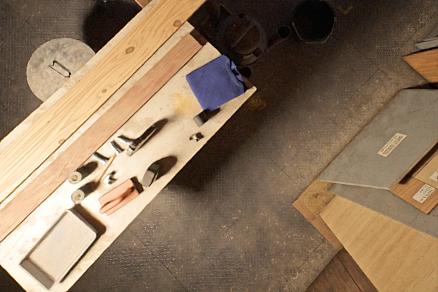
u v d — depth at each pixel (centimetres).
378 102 177.0
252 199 172.7
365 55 178.5
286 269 170.9
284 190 173.3
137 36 88.7
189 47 88.7
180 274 170.0
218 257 170.7
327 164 174.5
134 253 170.3
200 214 171.9
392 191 131.3
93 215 87.4
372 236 131.9
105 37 177.2
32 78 124.5
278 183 173.5
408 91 168.8
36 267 85.9
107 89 87.7
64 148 88.4
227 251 171.0
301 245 171.7
